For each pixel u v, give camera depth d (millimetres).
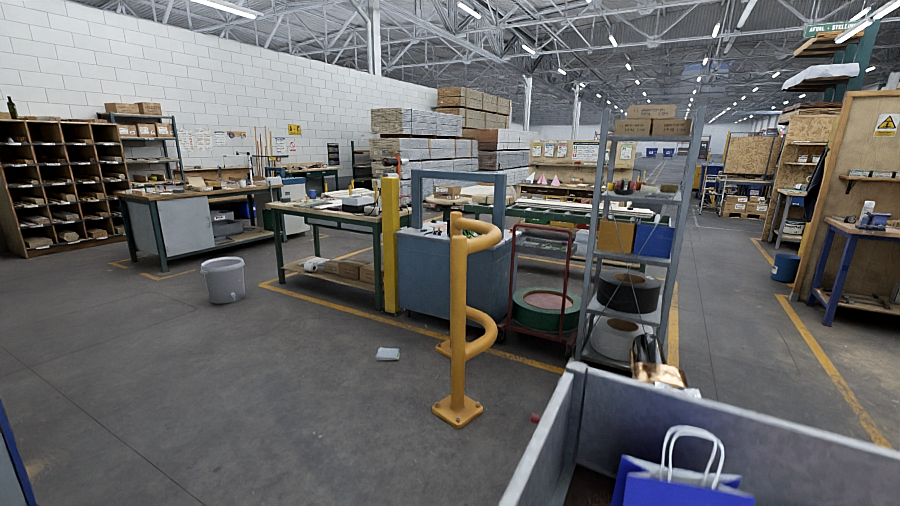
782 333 3347
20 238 4992
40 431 2104
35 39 5320
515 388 2538
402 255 3358
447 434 2128
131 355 2852
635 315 2566
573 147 6474
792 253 5895
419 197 3377
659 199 2295
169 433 2104
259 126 8349
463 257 2016
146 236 4760
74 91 5736
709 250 5991
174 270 4703
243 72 7881
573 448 1089
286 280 4427
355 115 10765
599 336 2771
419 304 3391
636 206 5796
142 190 4741
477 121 14572
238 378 2598
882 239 3201
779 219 6448
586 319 2845
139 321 3383
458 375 2202
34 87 5378
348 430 2146
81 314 3499
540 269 4956
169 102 6818
